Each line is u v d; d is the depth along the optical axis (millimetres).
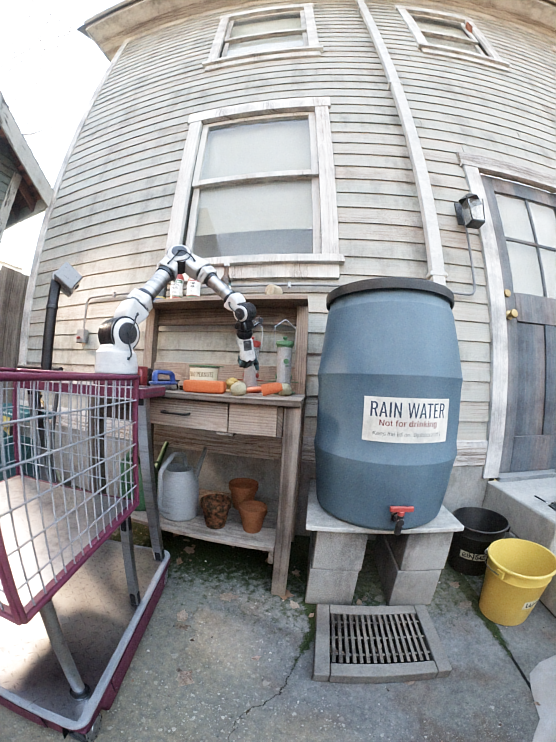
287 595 944
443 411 773
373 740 302
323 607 822
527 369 1261
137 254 1763
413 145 1289
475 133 1282
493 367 1259
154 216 1746
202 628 741
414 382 771
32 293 1979
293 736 345
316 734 346
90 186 1925
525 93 1136
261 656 631
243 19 1761
